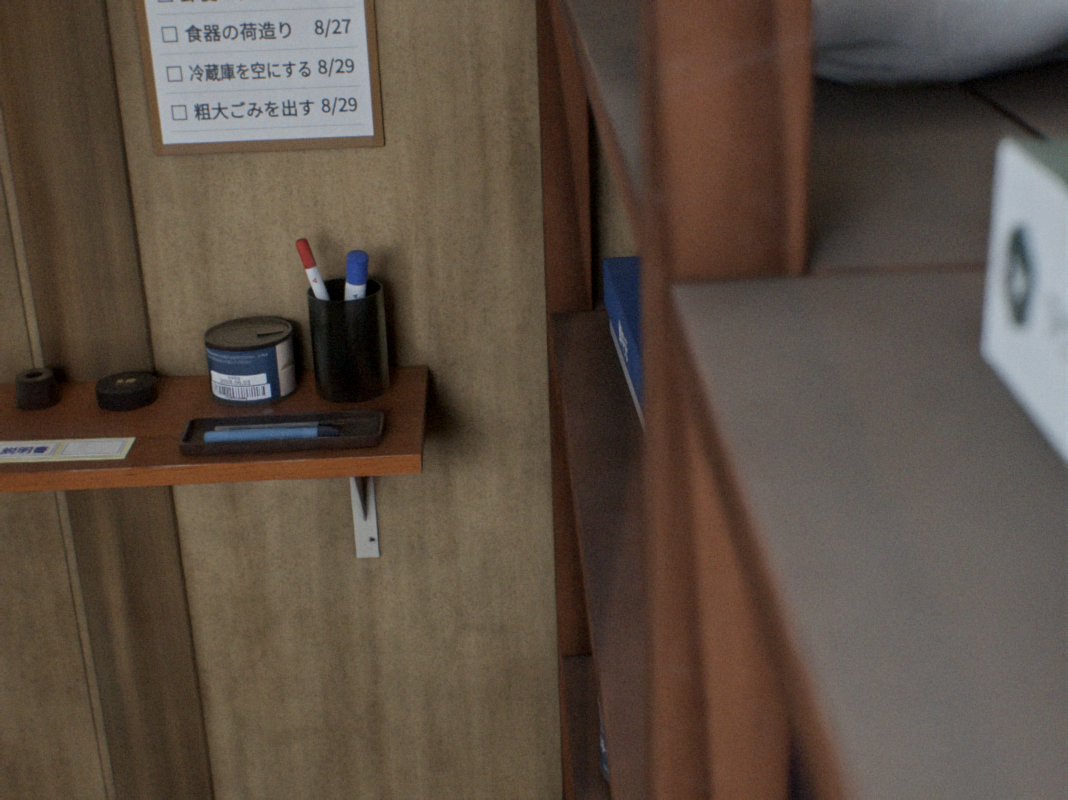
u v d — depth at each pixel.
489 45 1.410
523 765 1.712
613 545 1.016
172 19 1.386
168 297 1.489
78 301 1.482
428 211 1.467
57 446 1.367
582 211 1.403
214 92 1.413
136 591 1.603
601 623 0.927
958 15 0.583
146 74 1.404
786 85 0.407
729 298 0.409
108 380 1.464
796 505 0.298
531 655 1.658
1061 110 0.593
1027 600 0.263
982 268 0.426
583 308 1.438
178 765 1.687
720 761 0.487
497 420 1.552
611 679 0.871
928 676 0.242
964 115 0.594
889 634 0.254
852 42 0.593
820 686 0.241
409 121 1.434
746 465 0.315
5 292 1.481
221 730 1.678
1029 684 0.239
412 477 1.572
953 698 0.237
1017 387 0.341
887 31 0.589
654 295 0.430
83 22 1.383
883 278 0.420
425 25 1.401
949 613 0.259
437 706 1.678
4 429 1.410
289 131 1.429
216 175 1.446
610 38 0.773
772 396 0.347
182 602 1.611
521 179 1.459
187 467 1.328
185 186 1.449
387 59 1.411
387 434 1.373
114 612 1.612
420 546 1.603
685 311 0.401
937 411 0.337
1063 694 0.237
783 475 0.310
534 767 1.713
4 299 1.483
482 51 1.412
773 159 0.414
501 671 1.664
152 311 1.494
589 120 1.440
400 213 1.467
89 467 1.329
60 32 1.385
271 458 1.334
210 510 1.577
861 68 0.617
